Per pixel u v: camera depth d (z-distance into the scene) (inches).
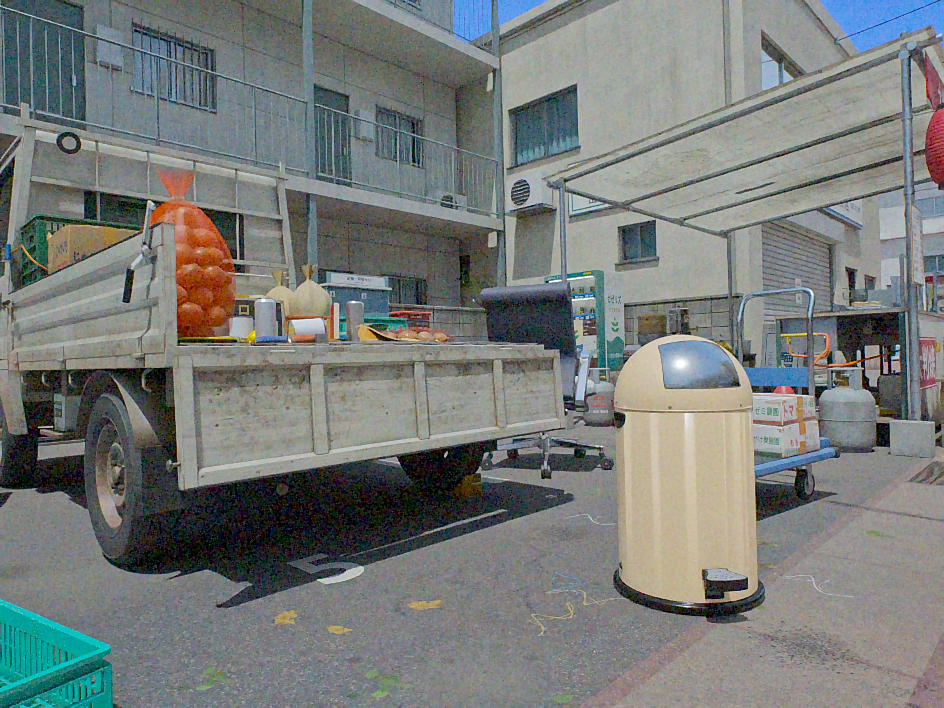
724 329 340.24
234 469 59.74
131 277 61.20
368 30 404.91
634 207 244.15
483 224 447.48
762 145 191.76
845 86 158.54
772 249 381.72
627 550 61.35
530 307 126.02
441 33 422.17
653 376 58.84
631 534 60.65
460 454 105.31
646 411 58.82
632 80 392.97
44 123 116.77
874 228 553.76
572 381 122.83
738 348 111.46
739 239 347.64
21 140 116.52
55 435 101.50
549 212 439.87
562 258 207.27
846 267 495.56
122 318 68.98
